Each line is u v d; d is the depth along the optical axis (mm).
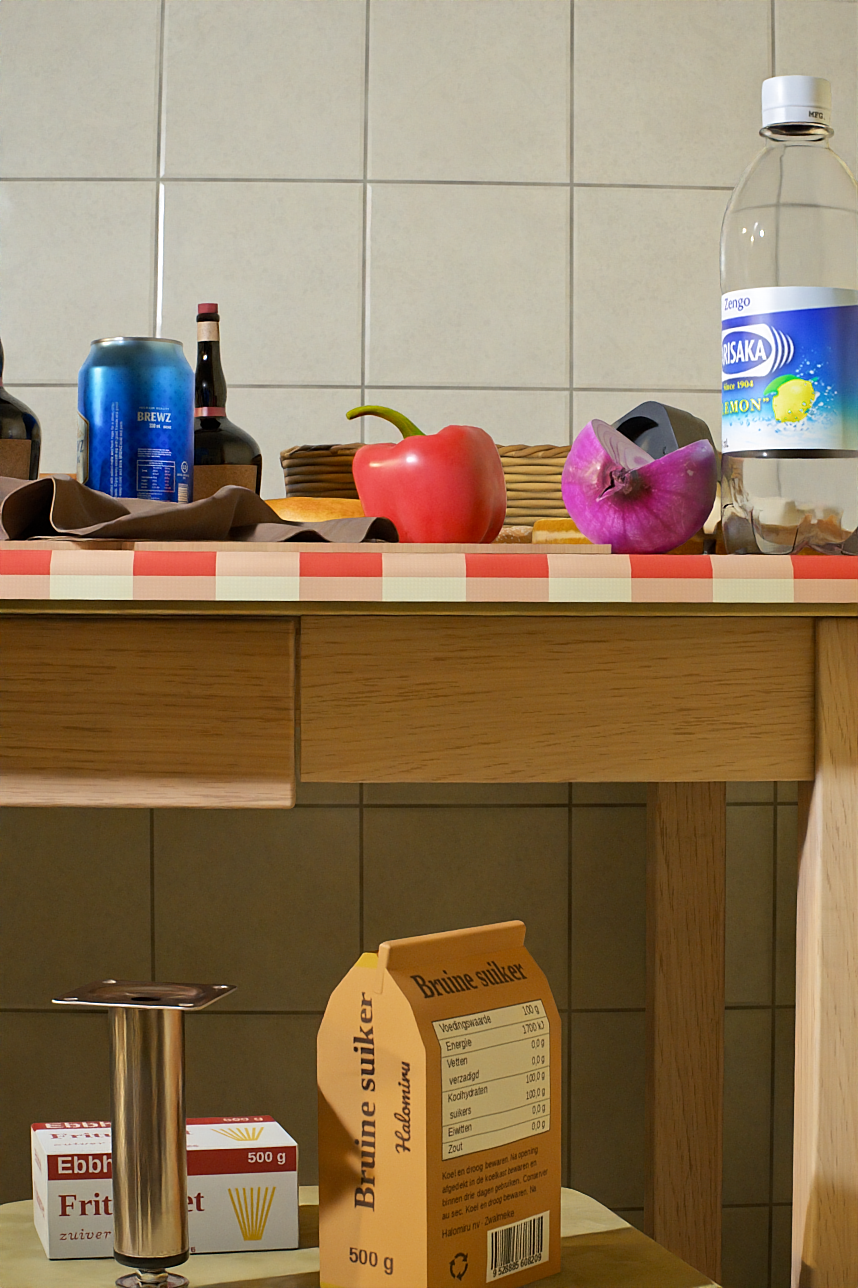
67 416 1718
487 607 1031
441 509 1270
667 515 1084
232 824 1722
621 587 1030
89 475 1328
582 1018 1743
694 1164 1611
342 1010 944
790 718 1102
